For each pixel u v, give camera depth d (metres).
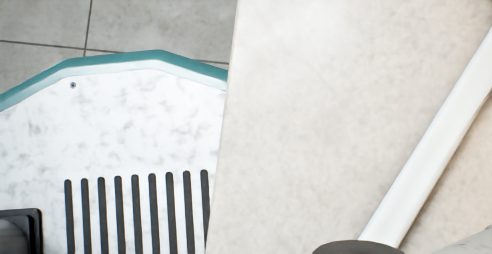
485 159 0.420
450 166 0.423
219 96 1.126
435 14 0.428
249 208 0.440
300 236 0.434
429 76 0.427
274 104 0.440
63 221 1.155
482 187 0.420
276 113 0.440
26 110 1.173
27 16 1.464
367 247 0.193
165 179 1.132
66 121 1.162
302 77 0.439
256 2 0.445
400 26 0.431
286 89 0.440
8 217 1.149
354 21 0.435
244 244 0.439
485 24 0.424
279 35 0.442
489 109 0.421
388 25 0.432
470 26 0.425
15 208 1.168
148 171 1.138
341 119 0.434
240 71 0.445
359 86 0.433
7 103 1.180
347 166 0.432
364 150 0.431
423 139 0.419
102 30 1.438
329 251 0.190
